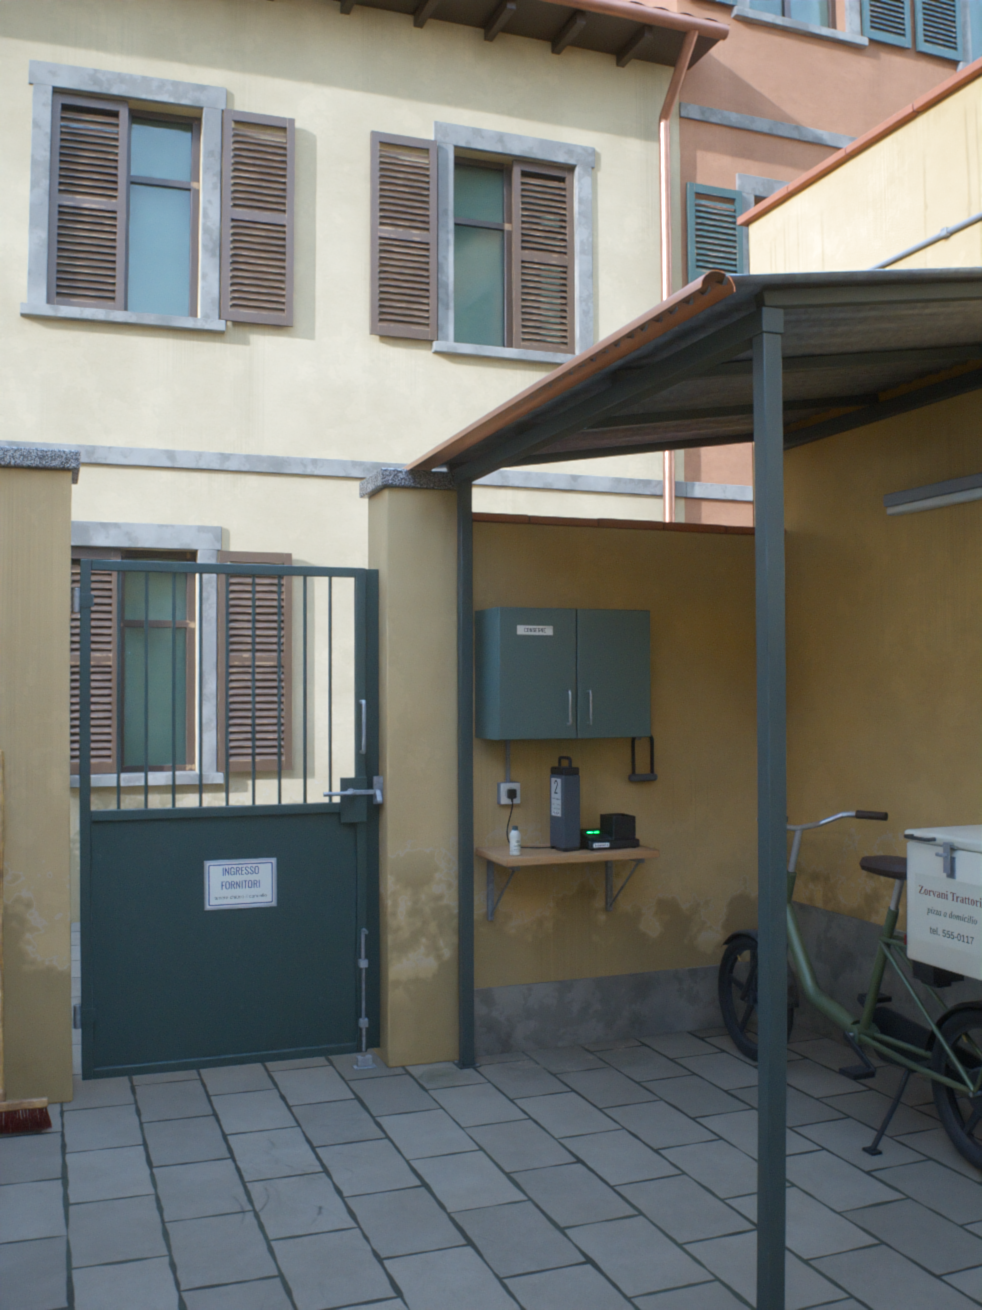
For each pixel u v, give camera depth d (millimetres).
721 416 4533
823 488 5196
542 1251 3174
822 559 5203
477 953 4923
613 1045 5049
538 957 5017
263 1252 3165
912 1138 3945
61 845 4340
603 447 5267
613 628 4851
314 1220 3365
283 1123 4136
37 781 4316
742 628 5397
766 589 2768
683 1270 3058
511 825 4987
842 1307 2852
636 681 4883
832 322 3324
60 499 4364
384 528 4830
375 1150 3893
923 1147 3864
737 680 5382
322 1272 3056
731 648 5374
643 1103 4331
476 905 4926
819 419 5222
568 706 4775
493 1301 2907
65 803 4348
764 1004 2762
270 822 4707
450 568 4887
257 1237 3254
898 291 2924
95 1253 3144
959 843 3445
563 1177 3669
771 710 2761
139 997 4516
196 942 4596
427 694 4841
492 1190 3575
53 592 4349
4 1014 4256
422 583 4844
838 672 5095
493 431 4123
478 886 4931
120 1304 2876
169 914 4563
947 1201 3443
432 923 4827
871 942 4844
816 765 5238
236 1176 3673
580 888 5091
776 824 2760
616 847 4851
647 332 3054
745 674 5397
